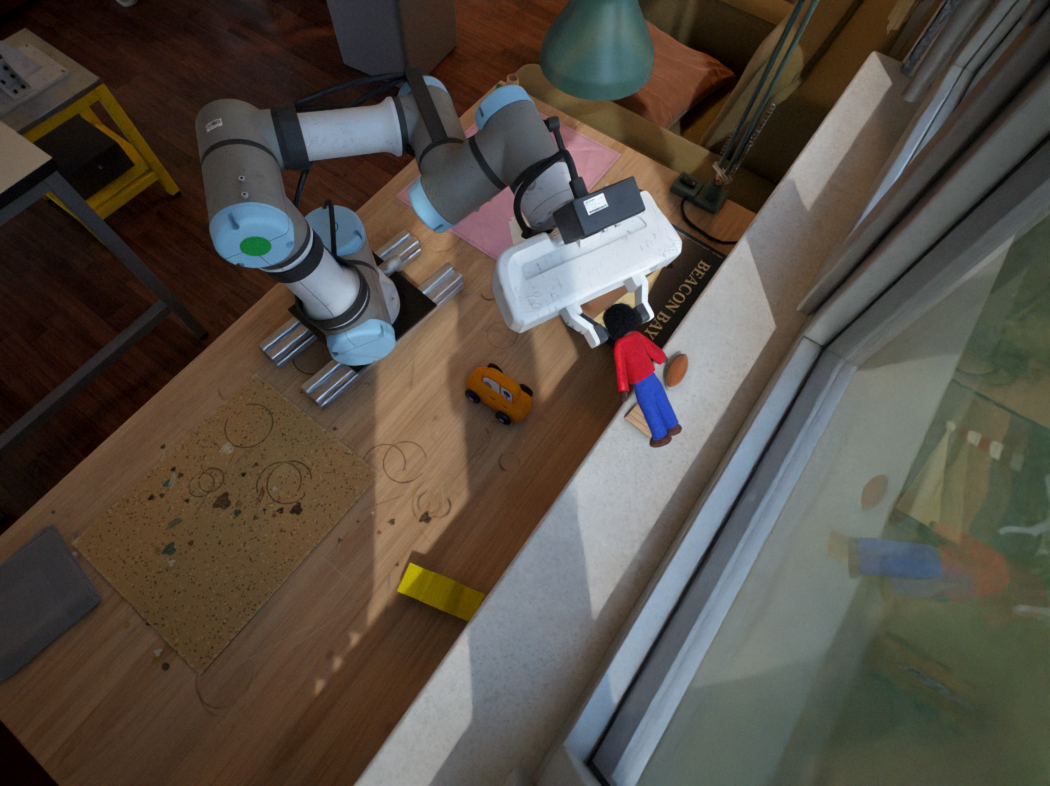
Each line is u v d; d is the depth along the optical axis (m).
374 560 0.862
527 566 0.642
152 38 2.454
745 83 1.319
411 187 0.627
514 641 0.610
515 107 0.575
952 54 0.902
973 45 0.833
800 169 0.901
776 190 0.883
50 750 0.754
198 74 2.368
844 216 0.863
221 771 0.748
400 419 0.957
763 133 1.328
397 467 0.923
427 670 0.802
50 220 2.040
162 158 2.173
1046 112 0.406
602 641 0.612
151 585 0.838
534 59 2.450
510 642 0.610
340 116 0.626
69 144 1.859
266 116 0.601
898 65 1.008
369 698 0.786
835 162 0.909
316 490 0.901
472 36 2.504
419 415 0.961
